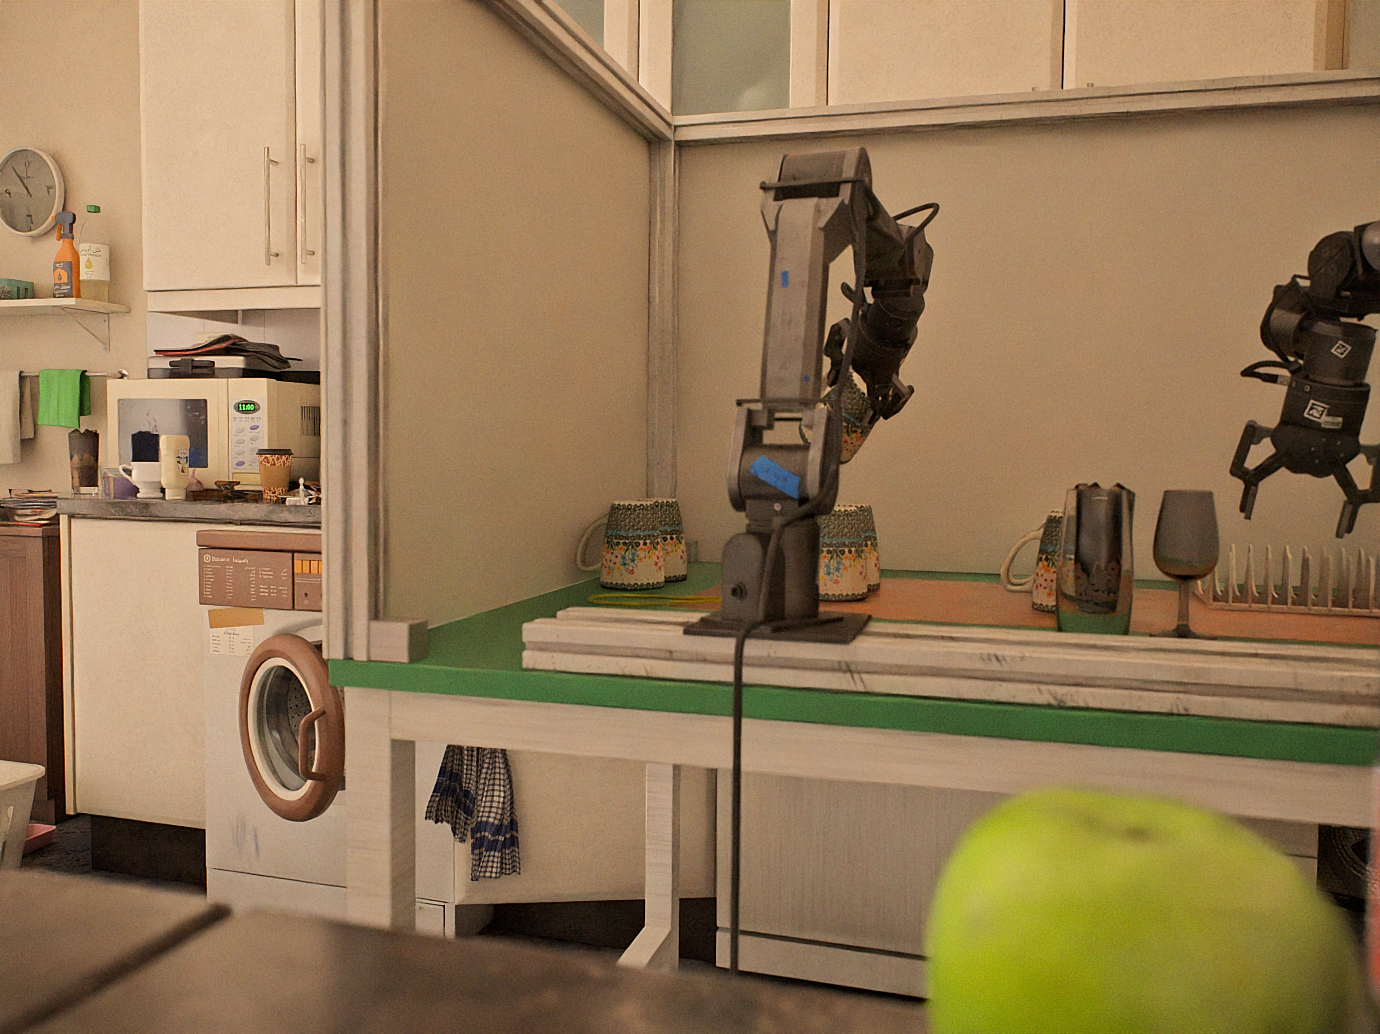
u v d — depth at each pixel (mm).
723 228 1881
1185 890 188
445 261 1214
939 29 2247
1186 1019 177
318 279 2695
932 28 2251
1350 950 193
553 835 2172
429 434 1191
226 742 2402
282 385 2812
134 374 3301
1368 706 810
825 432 944
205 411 2827
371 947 307
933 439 1806
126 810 2625
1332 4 2341
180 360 2834
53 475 3407
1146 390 1716
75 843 2906
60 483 3401
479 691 986
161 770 2590
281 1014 271
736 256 1877
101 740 2636
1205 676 837
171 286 2821
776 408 980
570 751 976
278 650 2217
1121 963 182
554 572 1526
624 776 2180
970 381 1786
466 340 1265
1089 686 866
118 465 2895
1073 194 1730
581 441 1608
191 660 2550
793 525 948
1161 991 179
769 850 2138
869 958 2105
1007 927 196
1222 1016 177
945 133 1777
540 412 1467
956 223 1779
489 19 1298
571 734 975
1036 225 1747
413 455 1161
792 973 2150
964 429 1792
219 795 2414
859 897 2094
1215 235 1680
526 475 1431
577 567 1607
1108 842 201
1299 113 1641
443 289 1212
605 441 1702
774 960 2159
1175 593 1563
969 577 1735
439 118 1194
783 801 2121
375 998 279
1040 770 870
